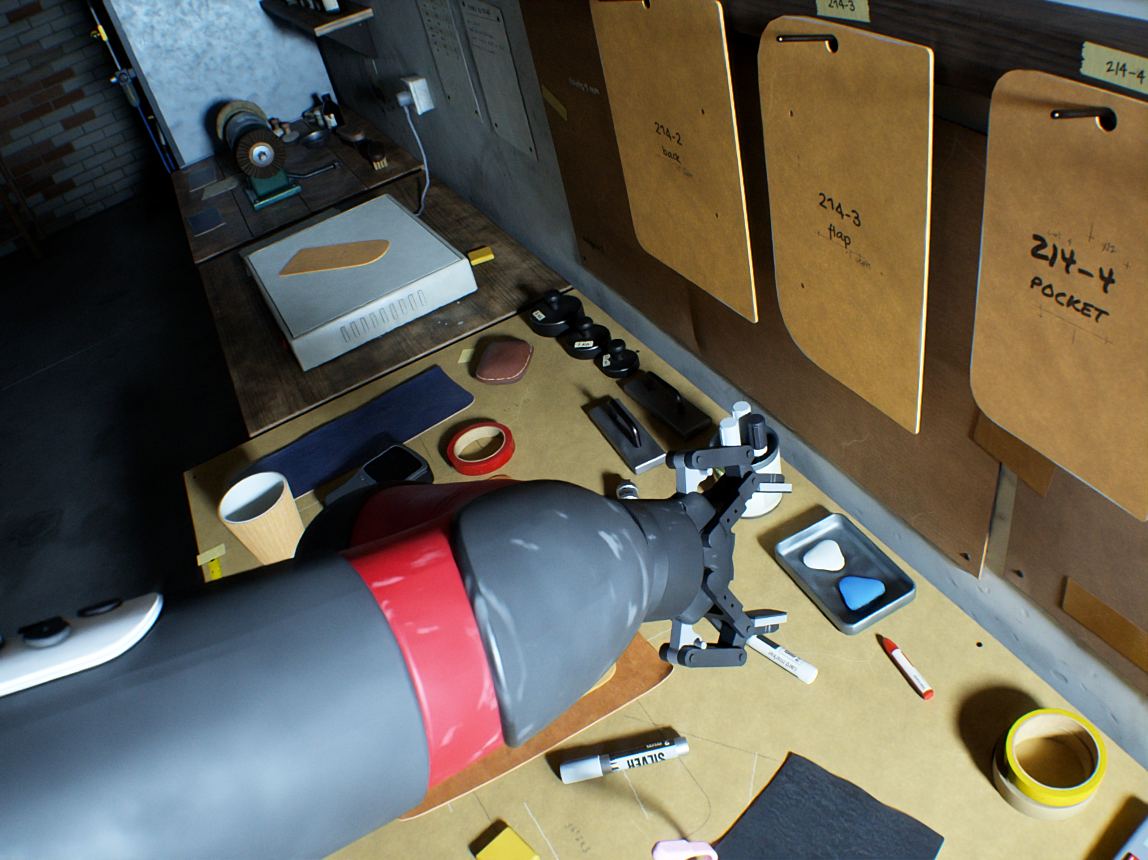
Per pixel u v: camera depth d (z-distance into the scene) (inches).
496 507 11.56
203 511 53.06
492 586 10.47
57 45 200.02
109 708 7.59
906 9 22.91
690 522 20.42
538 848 32.39
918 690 33.73
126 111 215.98
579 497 12.72
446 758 10.03
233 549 49.65
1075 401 23.46
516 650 10.44
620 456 48.83
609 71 39.99
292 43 115.59
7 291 195.83
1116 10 19.08
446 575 10.37
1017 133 21.09
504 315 63.34
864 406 37.75
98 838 7.08
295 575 9.54
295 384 62.24
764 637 36.85
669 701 36.28
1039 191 21.33
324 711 8.69
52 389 148.92
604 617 11.84
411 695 9.37
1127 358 21.10
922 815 30.12
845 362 33.65
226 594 9.08
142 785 7.42
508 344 57.80
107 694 7.67
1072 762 30.15
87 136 214.31
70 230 219.74
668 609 20.05
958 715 32.79
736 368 47.72
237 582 9.34
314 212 90.66
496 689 10.30
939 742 32.13
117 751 7.41
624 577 12.37
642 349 56.32
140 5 104.02
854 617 37.31
